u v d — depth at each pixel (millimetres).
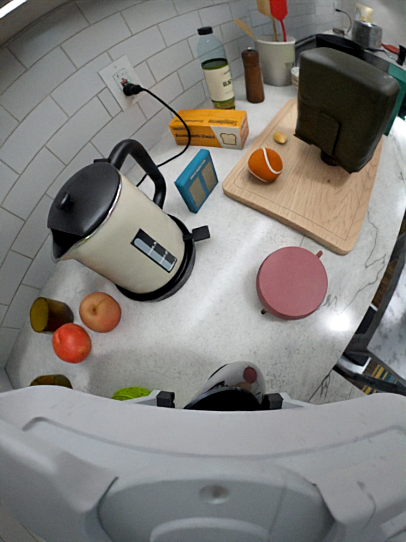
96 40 219
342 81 174
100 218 209
